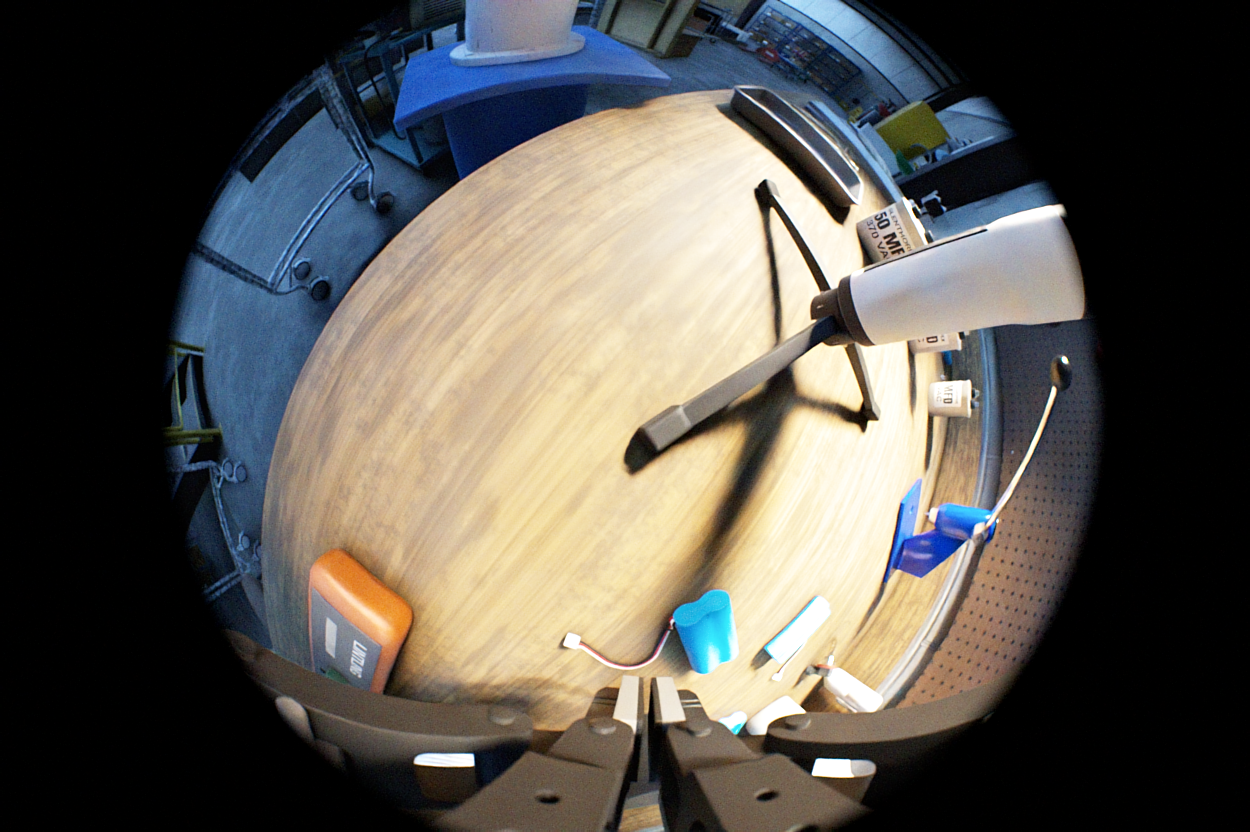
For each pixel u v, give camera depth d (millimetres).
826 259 182
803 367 165
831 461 175
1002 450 181
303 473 74
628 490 129
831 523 179
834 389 176
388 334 95
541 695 110
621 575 128
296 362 590
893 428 216
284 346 546
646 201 133
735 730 144
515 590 112
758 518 153
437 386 104
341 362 86
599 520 125
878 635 227
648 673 132
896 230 161
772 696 181
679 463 137
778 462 157
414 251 97
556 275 120
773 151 175
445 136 625
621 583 128
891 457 216
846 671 219
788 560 164
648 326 133
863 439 192
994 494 176
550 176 117
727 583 148
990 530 97
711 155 150
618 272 129
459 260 105
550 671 114
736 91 136
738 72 1516
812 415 167
